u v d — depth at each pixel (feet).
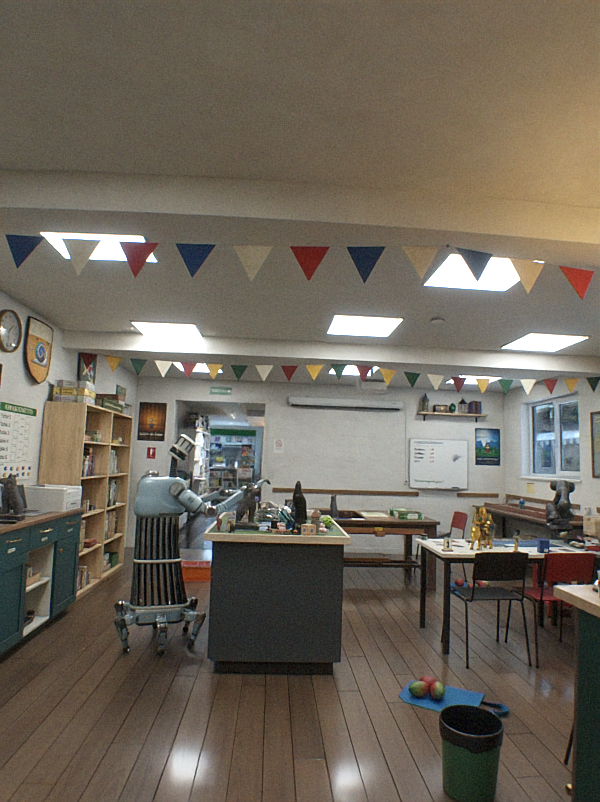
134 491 23.554
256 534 10.117
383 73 4.743
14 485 10.691
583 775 4.972
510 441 24.335
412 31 4.223
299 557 10.234
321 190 6.784
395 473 24.465
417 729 7.961
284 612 10.077
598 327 13.116
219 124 5.603
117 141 5.942
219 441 57.006
